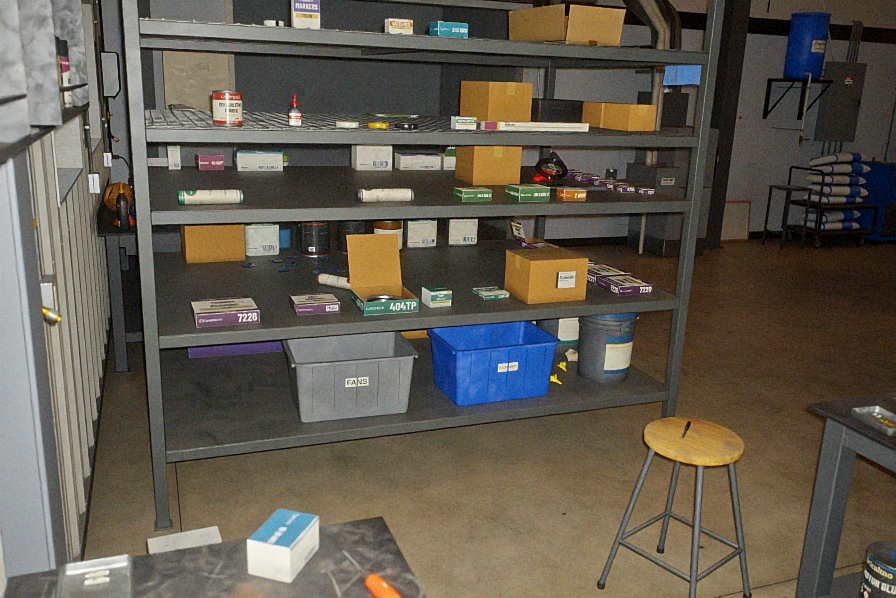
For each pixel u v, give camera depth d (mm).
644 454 3917
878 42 9855
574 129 3437
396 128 3255
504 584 2850
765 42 9274
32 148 2408
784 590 2877
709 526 3285
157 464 3042
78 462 3029
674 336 3799
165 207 2900
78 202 3639
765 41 9271
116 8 6819
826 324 6305
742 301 6916
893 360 5488
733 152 9517
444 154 4677
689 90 9074
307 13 2929
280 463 3685
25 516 1532
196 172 3989
